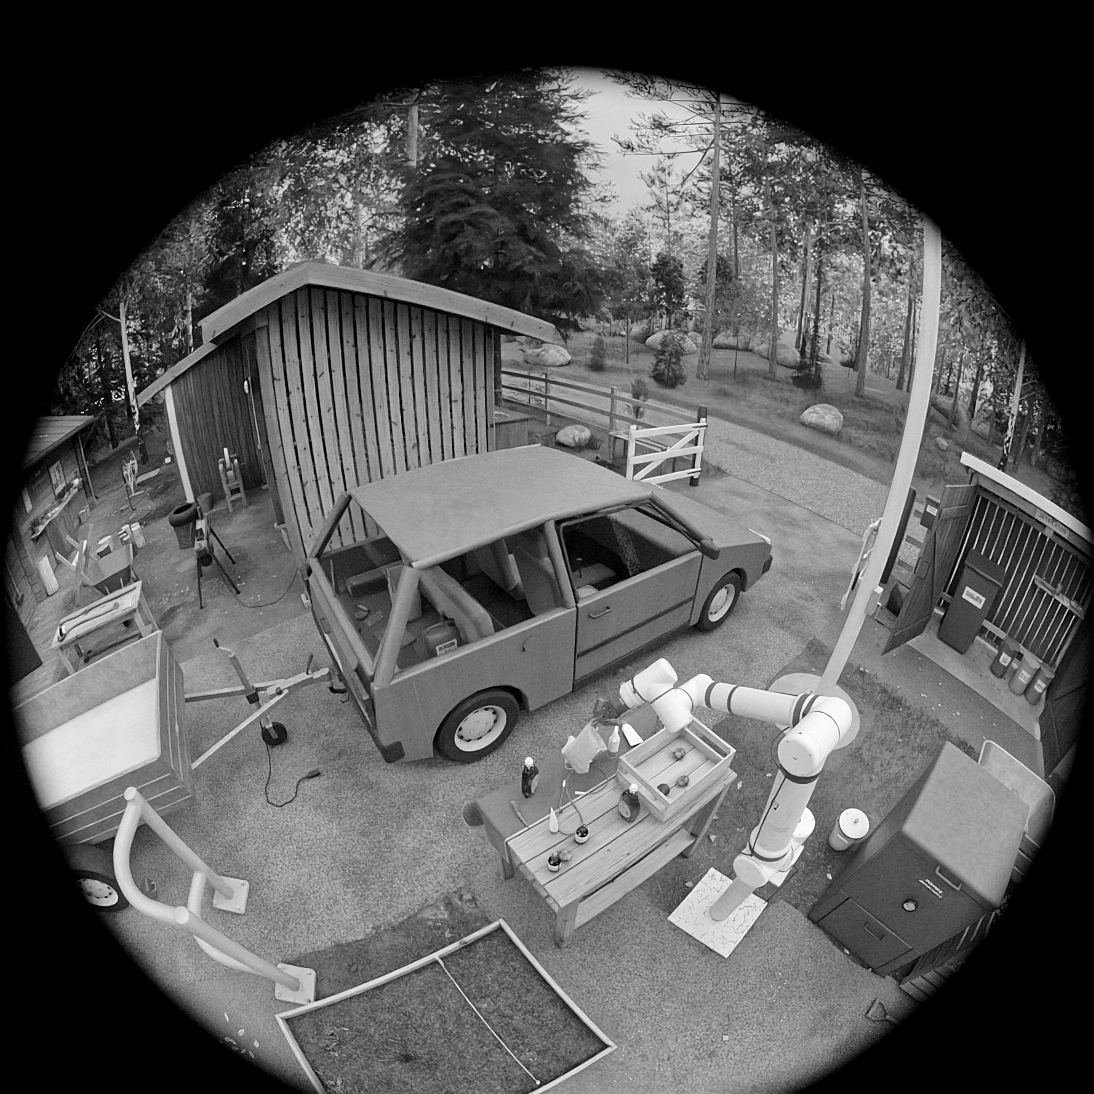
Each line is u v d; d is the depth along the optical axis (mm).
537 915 2182
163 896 1855
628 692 1713
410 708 2438
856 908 1714
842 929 1811
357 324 3357
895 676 3599
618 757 2142
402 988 1521
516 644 2685
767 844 1369
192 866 1720
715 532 3772
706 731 2067
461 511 2640
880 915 1583
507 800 1949
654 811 1869
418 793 2804
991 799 1426
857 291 23027
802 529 5944
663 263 21328
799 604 4503
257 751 2942
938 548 3149
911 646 3928
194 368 5435
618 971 1903
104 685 2362
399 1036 1318
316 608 3087
